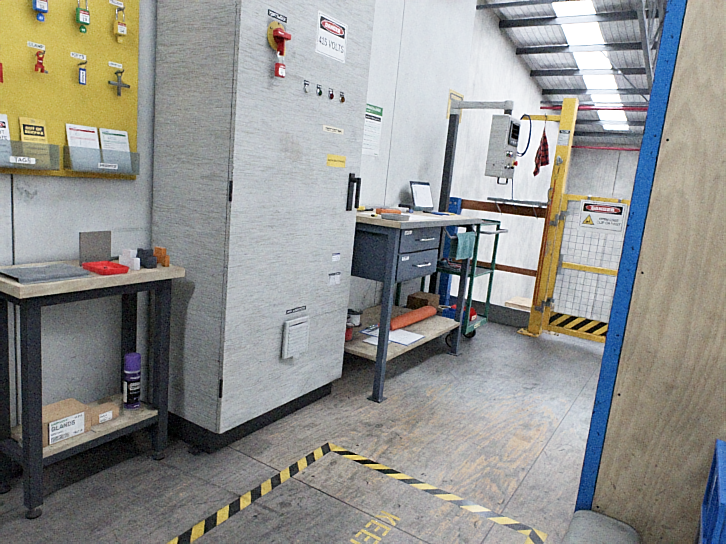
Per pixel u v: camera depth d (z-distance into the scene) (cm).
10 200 163.9
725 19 146.7
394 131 351.3
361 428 234.6
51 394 185.6
